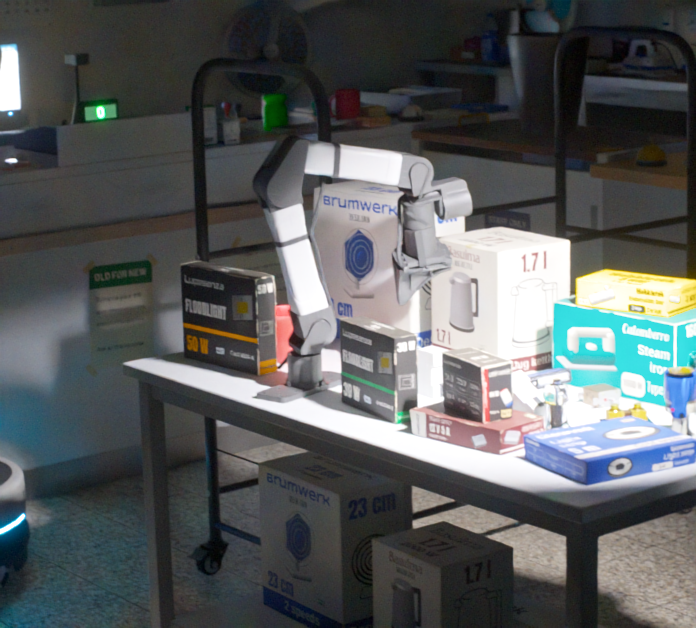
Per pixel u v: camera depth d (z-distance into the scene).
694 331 3.324
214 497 4.782
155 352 5.644
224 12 8.165
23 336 5.368
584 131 5.975
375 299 3.820
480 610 3.505
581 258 5.605
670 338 3.302
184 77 8.091
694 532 5.023
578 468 2.932
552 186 5.656
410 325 3.756
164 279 5.627
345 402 3.425
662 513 2.964
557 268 3.605
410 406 3.291
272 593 3.900
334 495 3.667
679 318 3.332
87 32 7.777
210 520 4.798
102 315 5.515
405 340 3.263
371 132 6.012
